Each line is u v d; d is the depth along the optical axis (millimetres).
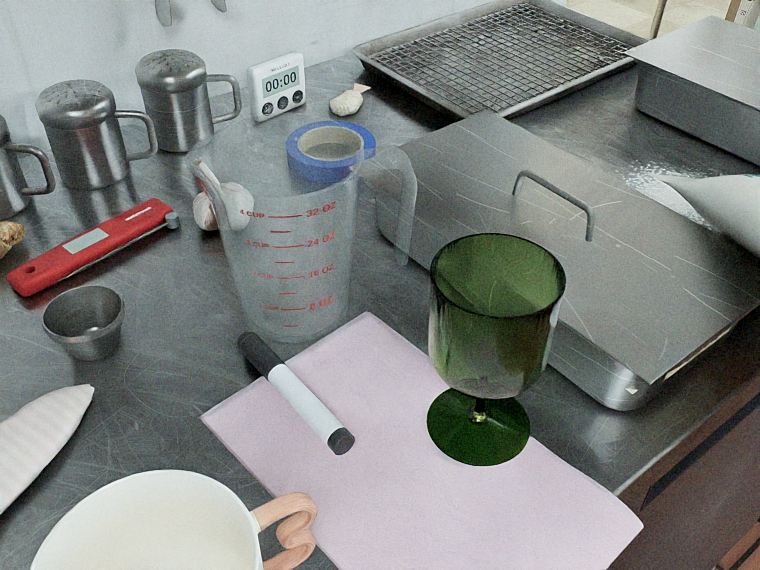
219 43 888
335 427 495
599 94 913
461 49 1003
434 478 496
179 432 525
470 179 650
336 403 542
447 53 993
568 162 672
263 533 468
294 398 521
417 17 1067
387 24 1038
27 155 814
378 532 466
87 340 544
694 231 597
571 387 561
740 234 548
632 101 900
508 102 860
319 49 986
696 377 570
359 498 484
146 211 692
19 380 559
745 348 594
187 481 407
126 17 802
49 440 504
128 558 433
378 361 574
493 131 712
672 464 549
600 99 903
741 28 898
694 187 614
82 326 593
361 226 707
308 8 941
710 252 578
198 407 542
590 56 956
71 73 796
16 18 734
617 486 497
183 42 858
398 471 500
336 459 506
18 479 481
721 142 811
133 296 630
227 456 510
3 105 770
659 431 531
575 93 914
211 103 884
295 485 491
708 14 3415
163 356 579
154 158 792
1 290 633
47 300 625
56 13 755
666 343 503
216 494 405
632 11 3437
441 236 593
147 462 506
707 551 1036
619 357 493
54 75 786
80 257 644
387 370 567
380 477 496
